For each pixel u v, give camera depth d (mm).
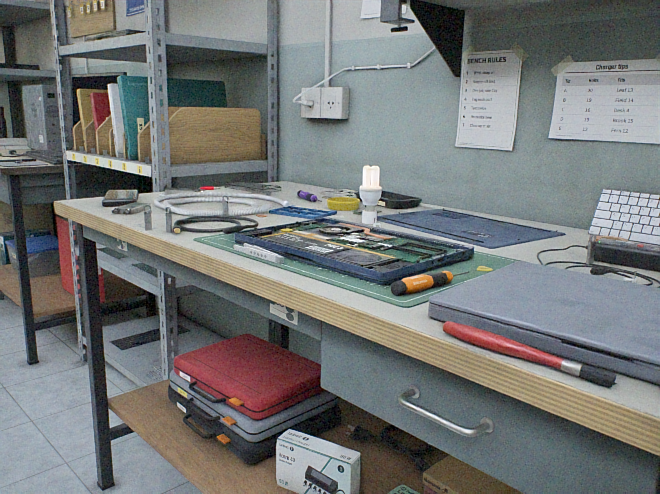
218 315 2275
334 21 1598
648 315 596
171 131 1641
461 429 586
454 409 630
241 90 1954
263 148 1864
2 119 3262
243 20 1891
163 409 1462
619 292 672
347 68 1579
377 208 1360
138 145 1694
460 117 1349
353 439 1348
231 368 1385
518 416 573
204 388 1356
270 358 1445
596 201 1153
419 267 805
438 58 1372
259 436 1239
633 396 478
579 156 1165
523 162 1254
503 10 1237
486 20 1269
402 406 686
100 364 1451
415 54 1418
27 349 2228
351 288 742
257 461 1249
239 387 1292
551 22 1166
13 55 3583
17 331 2562
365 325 662
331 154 1683
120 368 1989
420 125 1438
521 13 1209
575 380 505
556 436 546
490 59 1274
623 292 672
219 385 1312
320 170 1727
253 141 1839
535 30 1193
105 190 2342
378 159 1554
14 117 3674
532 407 561
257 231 991
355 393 744
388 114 1507
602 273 832
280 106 1818
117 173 2338
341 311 688
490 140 1300
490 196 1324
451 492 1093
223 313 2246
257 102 1900
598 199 1150
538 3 1180
